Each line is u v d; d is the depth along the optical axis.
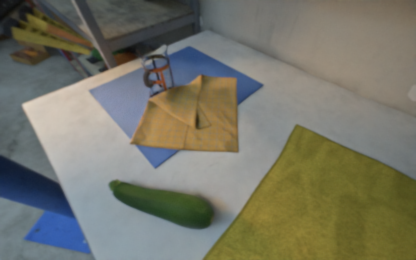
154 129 0.416
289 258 0.264
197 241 0.280
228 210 0.310
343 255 0.268
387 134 0.420
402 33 0.394
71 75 2.045
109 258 0.266
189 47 0.678
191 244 0.277
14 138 1.470
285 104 0.484
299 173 0.351
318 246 0.274
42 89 1.877
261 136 0.414
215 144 0.397
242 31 0.676
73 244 0.994
